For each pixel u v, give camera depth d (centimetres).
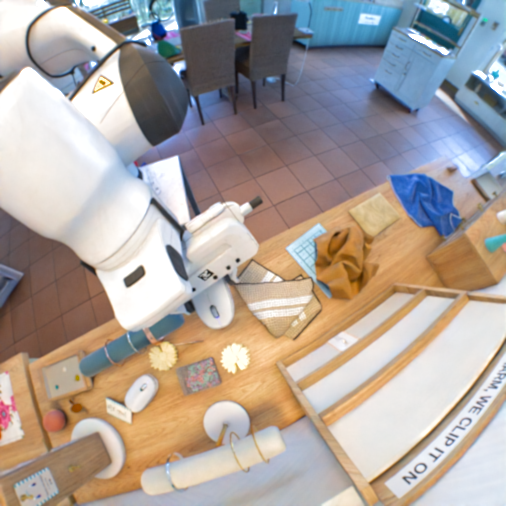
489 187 87.7
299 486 23.0
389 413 23.3
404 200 66.5
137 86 13.9
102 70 13.3
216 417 43.4
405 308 42.9
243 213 23.9
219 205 21.9
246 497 24.8
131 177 15.2
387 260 59.2
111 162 12.5
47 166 8.7
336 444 22.0
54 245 159.5
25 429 38.5
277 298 52.0
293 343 51.4
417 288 46.4
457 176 73.5
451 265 51.3
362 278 53.3
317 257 54.3
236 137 201.8
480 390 18.3
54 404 42.6
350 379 34.1
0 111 6.0
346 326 51.6
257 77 187.8
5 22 10.1
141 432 42.4
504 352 20.1
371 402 26.8
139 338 40.5
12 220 170.3
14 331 130.4
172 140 201.5
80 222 11.8
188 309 31.3
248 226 166.0
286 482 25.1
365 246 55.7
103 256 14.4
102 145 11.8
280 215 170.0
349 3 229.8
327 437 23.6
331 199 176.3
